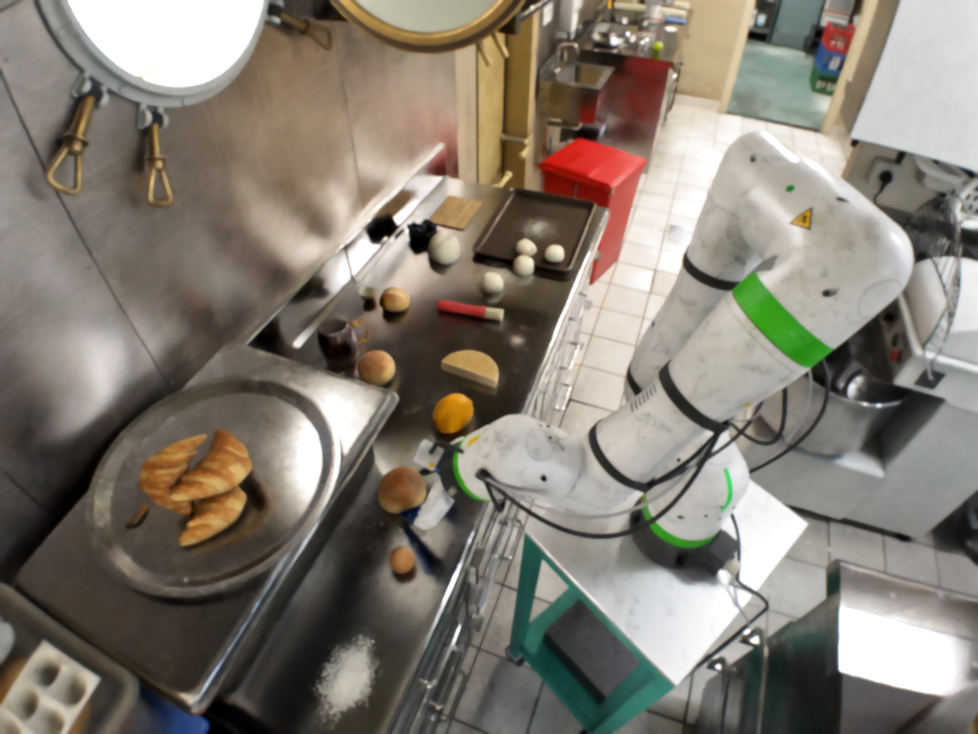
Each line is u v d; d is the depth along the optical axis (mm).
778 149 606
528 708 1518
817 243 505
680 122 4479
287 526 756
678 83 4626
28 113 604
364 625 852
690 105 4714
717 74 4448
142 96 748
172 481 718
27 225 649
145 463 717
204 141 900
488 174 2753
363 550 943
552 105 2766
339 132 1269
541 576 1801
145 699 686
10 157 600
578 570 908
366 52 1272
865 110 1252
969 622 803
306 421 887
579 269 1516
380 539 958
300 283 1275
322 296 1360
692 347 614
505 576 1803
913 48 1109
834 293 499
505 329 1343
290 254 1222
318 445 854
